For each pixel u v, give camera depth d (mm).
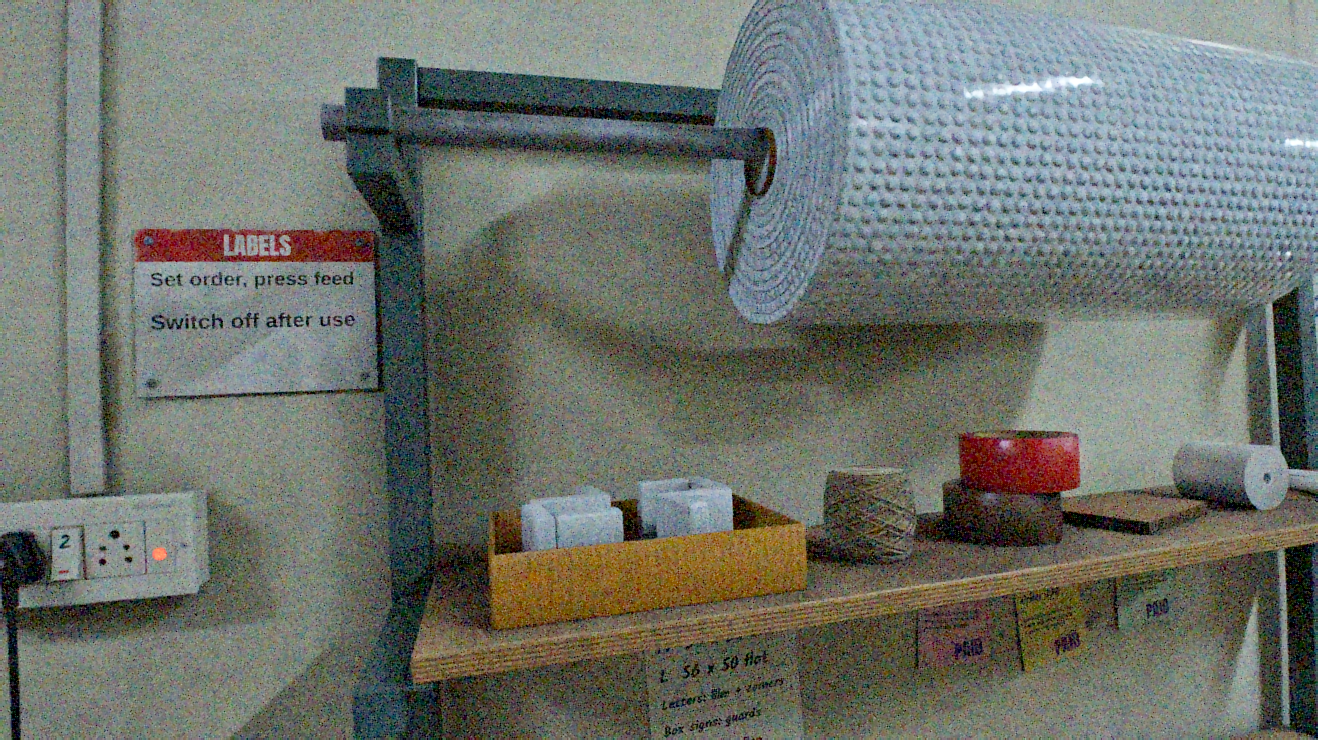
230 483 597
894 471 574
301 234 615
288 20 621
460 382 654
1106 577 548
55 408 563
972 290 515
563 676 671
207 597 589
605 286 695
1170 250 528
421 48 653
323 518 617
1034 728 821
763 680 725
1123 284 548
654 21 718
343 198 630
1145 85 489
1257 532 601
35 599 522
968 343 811
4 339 554
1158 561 563
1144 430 882
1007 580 521
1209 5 943
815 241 465
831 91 436
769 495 736
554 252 682
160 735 575
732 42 741
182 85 596
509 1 677
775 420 741
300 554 611
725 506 564
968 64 447
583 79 642
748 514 608
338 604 618
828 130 442
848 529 570
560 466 677
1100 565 546
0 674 545
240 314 600
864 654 761
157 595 546
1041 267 509
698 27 731
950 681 790
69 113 563
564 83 637
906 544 569
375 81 641
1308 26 1001
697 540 481
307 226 621
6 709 545
